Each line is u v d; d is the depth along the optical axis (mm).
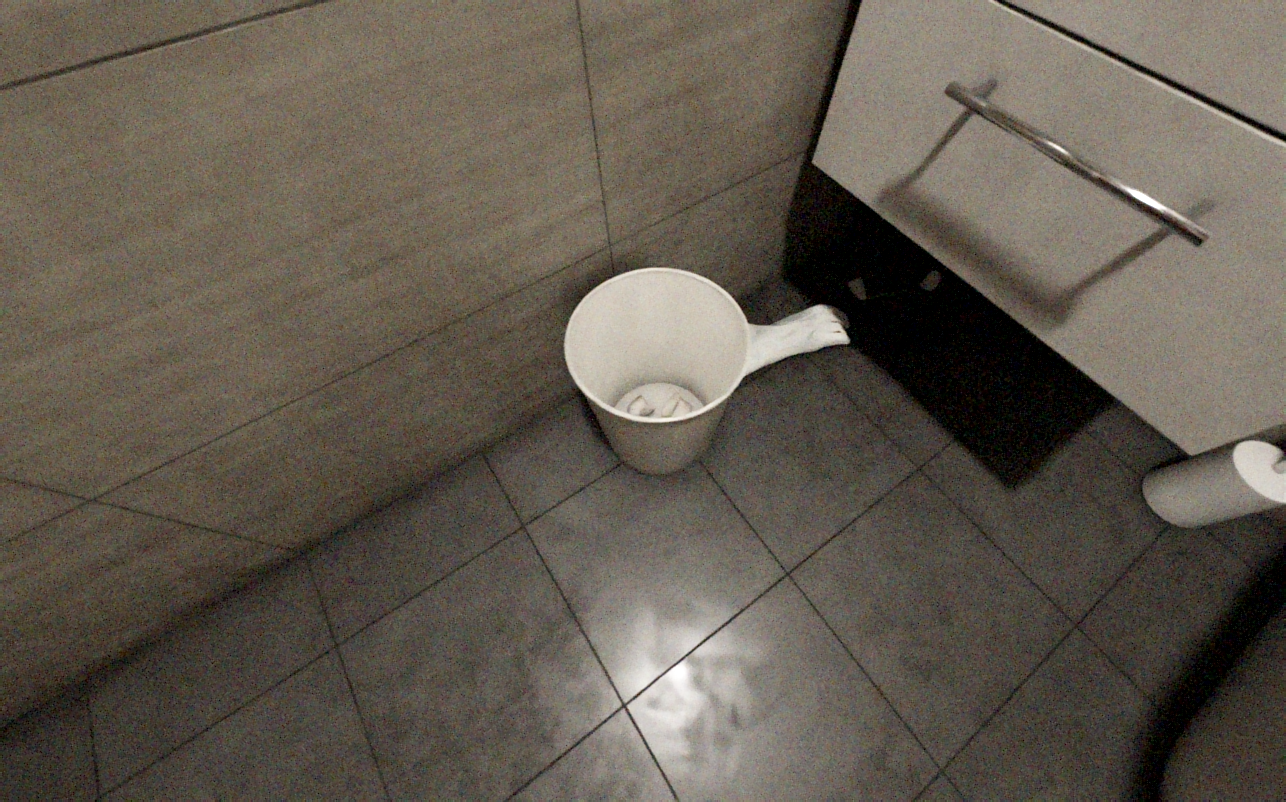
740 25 479
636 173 544
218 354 419
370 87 340
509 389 714
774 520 748
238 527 596
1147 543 734
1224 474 659
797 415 833
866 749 612
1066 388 861
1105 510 758
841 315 909
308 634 670
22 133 264
